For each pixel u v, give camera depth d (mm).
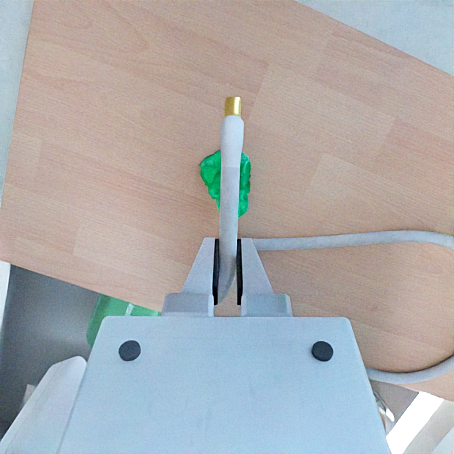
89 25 190
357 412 87
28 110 206
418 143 215
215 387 92
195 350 100
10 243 236
